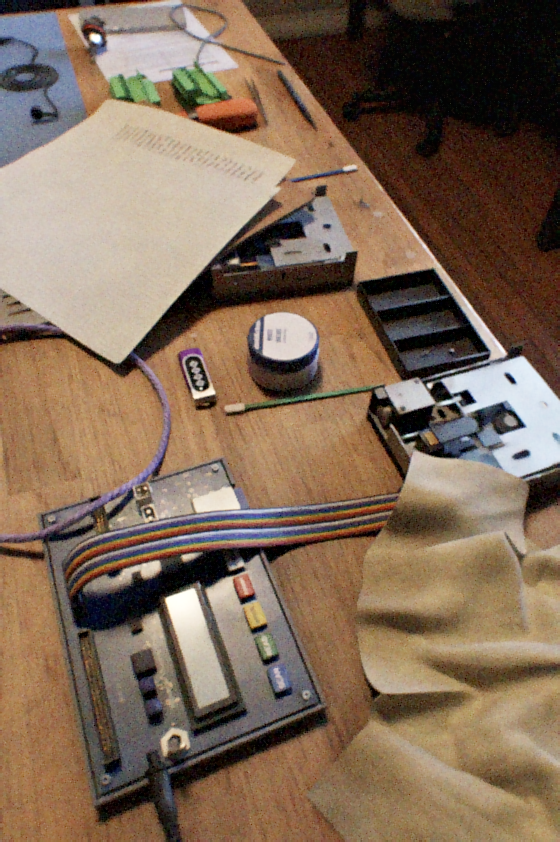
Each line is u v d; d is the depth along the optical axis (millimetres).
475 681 355
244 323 535
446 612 366
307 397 484
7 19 883
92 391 485
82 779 328
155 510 397
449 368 498
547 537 421
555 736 328
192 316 538
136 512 408
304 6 2577
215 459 435
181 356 498
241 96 773
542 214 1939
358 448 460
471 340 524
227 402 482
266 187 561
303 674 350
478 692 354
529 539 419
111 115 690
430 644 365
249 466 448
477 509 397
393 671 362
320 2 2585
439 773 321
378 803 322
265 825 318
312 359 477
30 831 314
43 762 332
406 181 2027
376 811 321
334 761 337
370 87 2405
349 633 378
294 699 342
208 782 329
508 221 1912
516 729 325
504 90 2421
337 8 2625
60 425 465
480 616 368
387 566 396
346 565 404
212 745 327
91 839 313
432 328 535
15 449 451
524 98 2386
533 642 358
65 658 352
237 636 362
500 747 319
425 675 360
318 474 445
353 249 599
